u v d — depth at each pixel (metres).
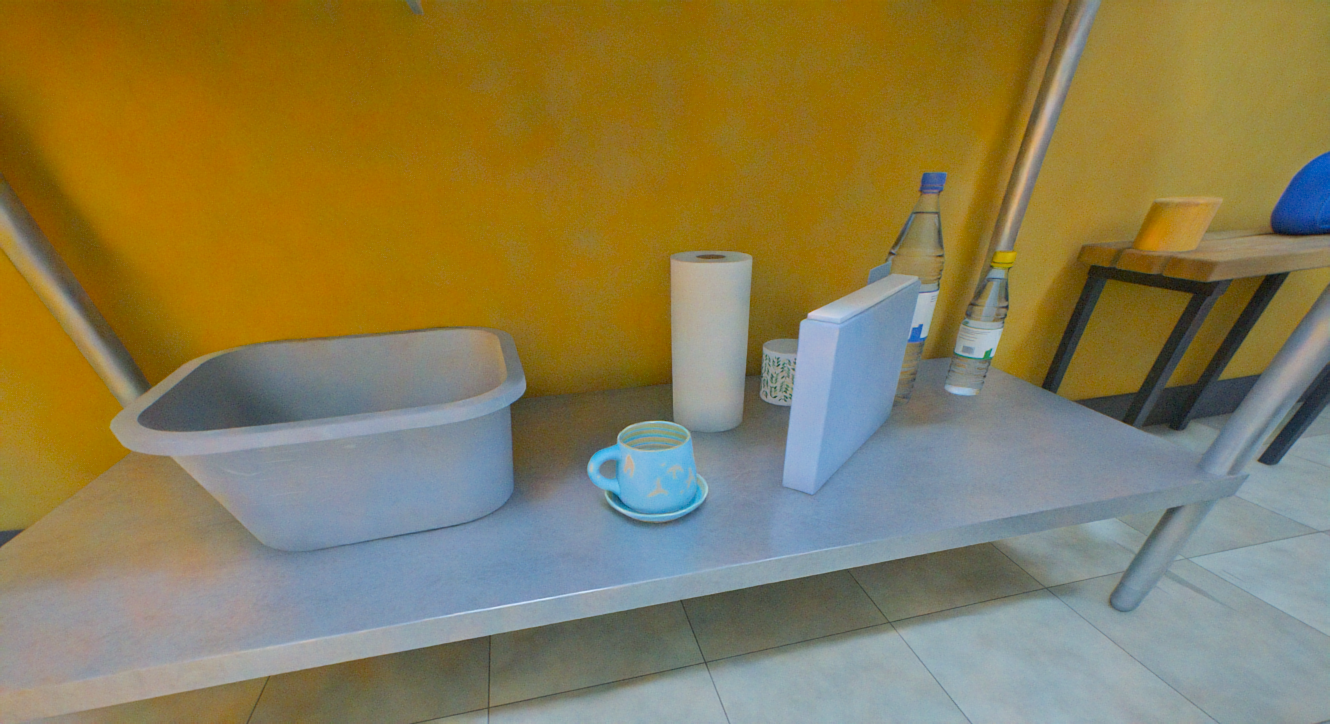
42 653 0.462
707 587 0.561
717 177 0.832
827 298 0.992
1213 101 0.976
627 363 0.967
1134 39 0.883
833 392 0.591
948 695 0.725
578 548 0.578
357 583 0.532
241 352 0.652
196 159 0.682
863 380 0.668
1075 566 0.948
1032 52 0.852
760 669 0.765
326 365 0.699
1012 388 0.958
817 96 0.806
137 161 0.672
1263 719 0.696
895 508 0.639
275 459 0.495
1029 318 1.134
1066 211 1.017
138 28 0.617
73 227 0.692
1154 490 0.669
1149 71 0.917
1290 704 0.714
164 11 0.615
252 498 0.515
